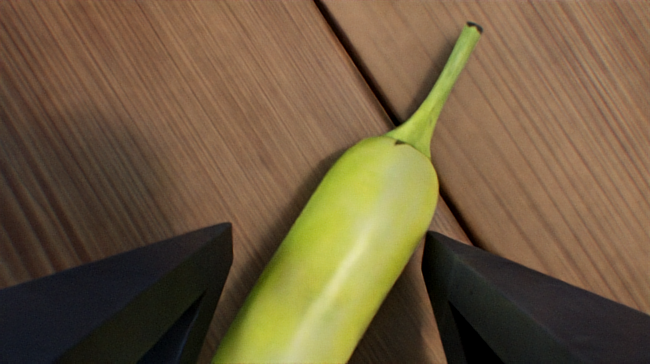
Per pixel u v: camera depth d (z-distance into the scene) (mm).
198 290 95
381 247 101
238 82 125
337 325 98
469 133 129
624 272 132
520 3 129
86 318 62
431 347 129
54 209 123
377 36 127
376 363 128
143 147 124
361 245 100
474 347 93
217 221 125
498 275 85
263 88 126
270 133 126
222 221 125
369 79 130
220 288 110
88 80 123
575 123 131
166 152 125
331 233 101
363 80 128
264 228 126
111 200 124
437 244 107
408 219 104
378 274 101
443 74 119
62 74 123
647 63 132
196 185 125
